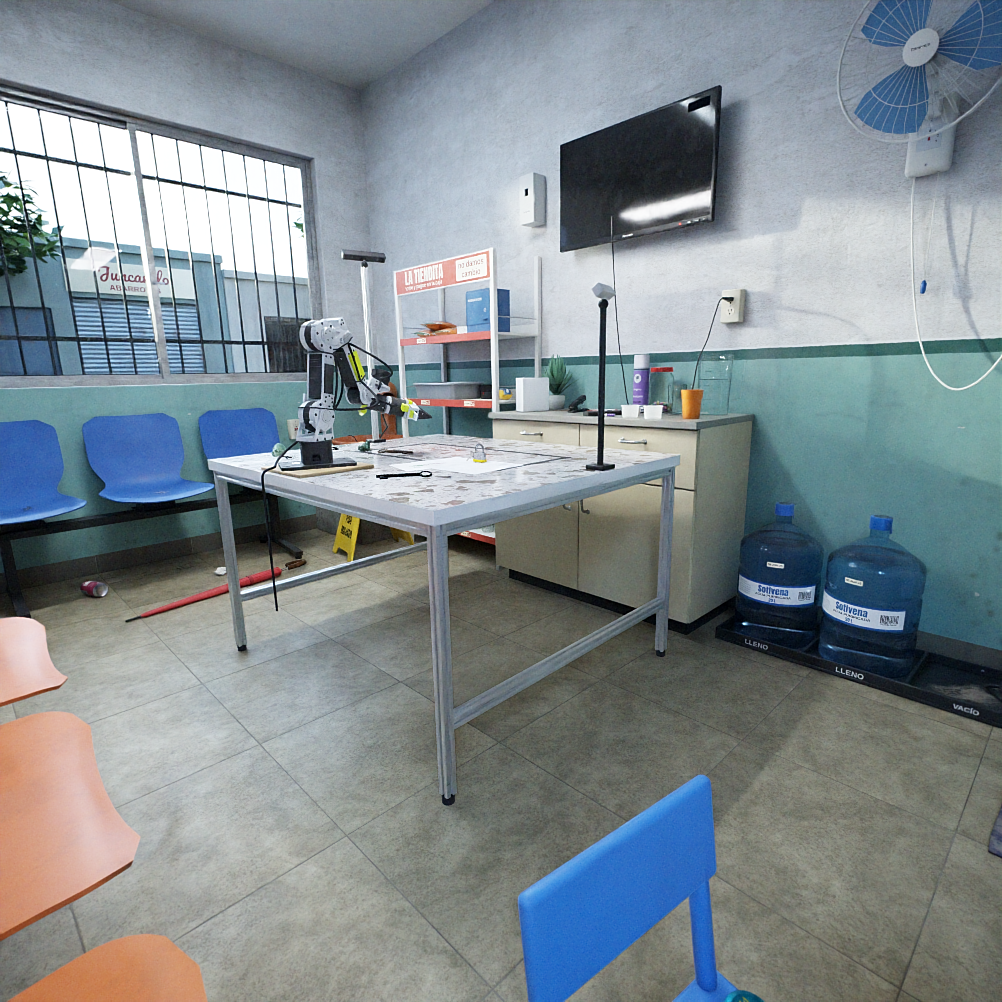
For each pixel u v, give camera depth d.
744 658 2.010
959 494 1.829
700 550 2.103
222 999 0.938
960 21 1.494
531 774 1.450
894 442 1.929
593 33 2.451
